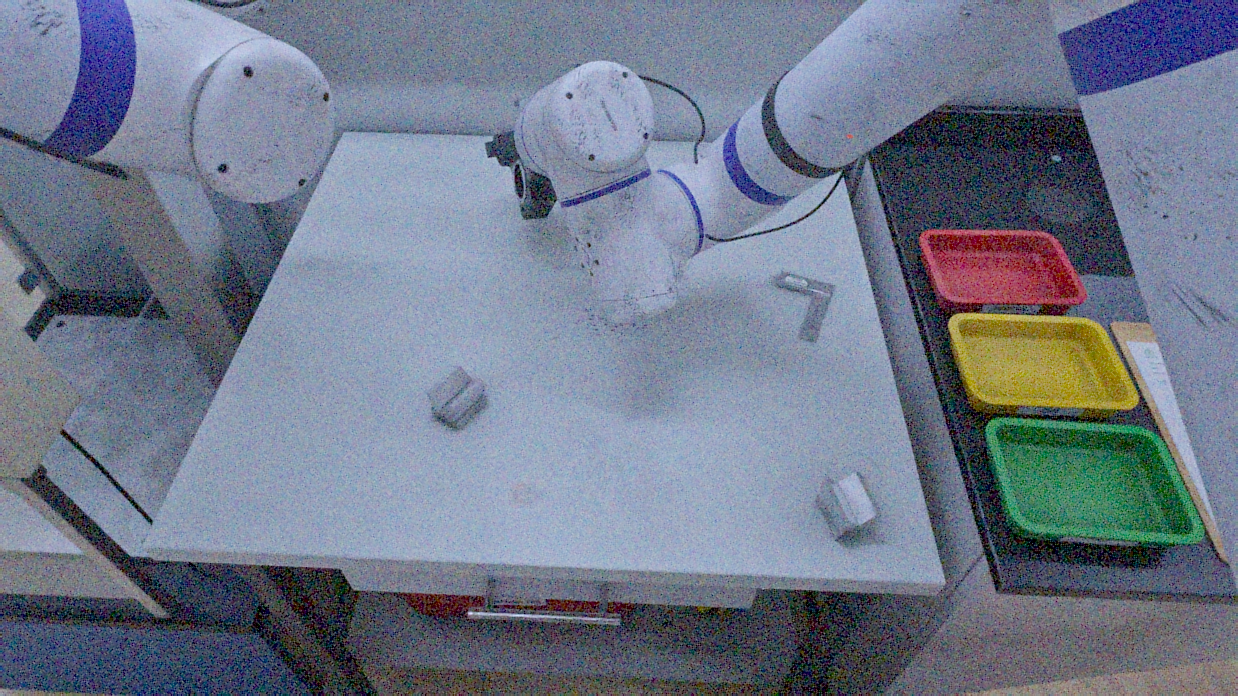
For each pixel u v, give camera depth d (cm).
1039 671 96.5
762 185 73.6
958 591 83.1
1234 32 24.9
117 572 98.1
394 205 112.3
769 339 95.2
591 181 73.4
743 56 112.4
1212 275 28.5
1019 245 101.1
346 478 81.9
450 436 85.5
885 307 110.4
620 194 74.0
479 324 96.7
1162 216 29.3
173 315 102.5
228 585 112.7
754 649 127.7
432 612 129.2
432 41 112.9
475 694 141.9
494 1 108.0
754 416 87.4
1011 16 47.3
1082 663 93.8
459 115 122.1
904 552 76.5
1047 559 73.9
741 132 72.9
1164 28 26.2
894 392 89.8
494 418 87.1
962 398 86.7
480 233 108.2
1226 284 28.2
